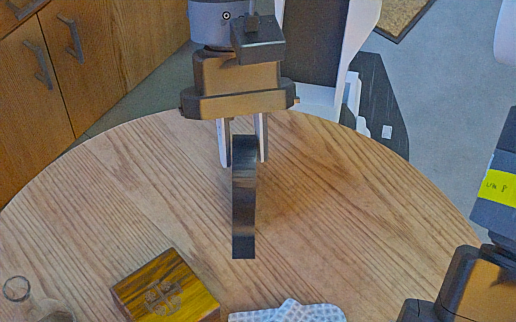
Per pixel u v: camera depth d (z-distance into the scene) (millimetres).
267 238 851
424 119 1847
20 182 1616
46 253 833
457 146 1810
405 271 835
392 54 1947
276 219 863
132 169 891
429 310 421
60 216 857
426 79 1909
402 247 849
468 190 1749
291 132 923
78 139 1789
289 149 911
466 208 1725
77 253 834
